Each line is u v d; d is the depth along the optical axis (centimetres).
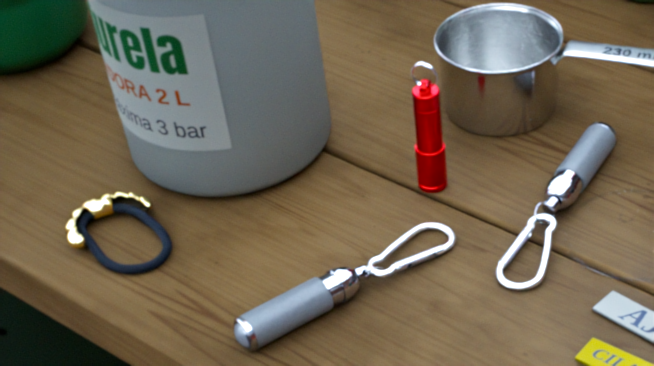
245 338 67.1
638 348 66.6
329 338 68.5
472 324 68.6
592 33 88.8
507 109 78.9
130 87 73.3
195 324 70.0
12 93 87.8
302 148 77.6
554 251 73.0
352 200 77.0
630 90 83.5
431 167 75.5
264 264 73.2
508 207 75.5
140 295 72.0
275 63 72.6
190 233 75.7
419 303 70.1
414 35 90.0
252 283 72.1
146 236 75.7
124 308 71.2
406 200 76.7
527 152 79.3
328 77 86.8
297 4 72.3
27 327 134.9
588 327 67.9
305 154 78.1
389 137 81.3
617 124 80.9
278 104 74.3
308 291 68.5
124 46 71.0
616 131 80.3
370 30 90.8
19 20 85.9
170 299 71.6
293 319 68.0
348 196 77.3
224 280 72.4
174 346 68.8
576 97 83.3
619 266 71.2
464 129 81.2
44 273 73.8
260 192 78.1
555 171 77.8
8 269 75.6
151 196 78.5
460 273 71.7
